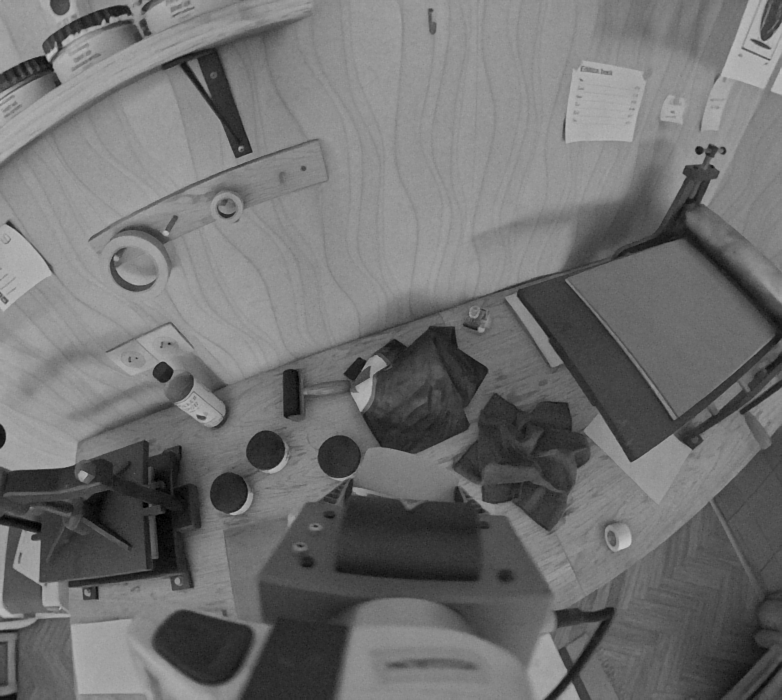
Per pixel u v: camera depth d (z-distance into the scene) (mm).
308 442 610
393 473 249
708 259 495
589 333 428
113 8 116
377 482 249
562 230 674
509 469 506
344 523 121
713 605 815
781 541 852
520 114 425
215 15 123
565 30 317
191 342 571
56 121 123
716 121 494
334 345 732
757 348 359
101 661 350
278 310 594
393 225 534
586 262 805
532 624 97
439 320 742
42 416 535
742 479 1079
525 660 97
